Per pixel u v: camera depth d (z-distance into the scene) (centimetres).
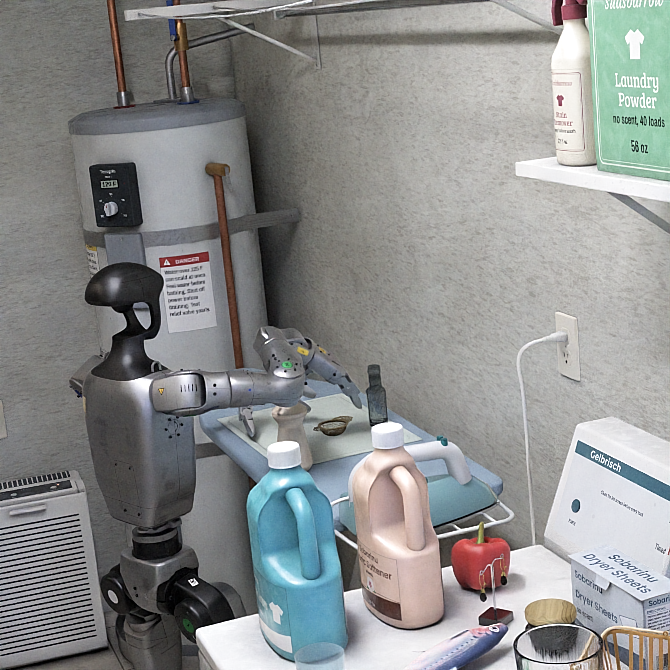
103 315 369.6
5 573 383.0
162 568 257.1
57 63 389.8
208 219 357.2
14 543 382.1
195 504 371.6
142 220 353.9
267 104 382.1
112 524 420.9
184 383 244.2
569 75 182.5
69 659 394.5
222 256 361.2
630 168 172.1
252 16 381.3
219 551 375.4
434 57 274.9
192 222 355.4
